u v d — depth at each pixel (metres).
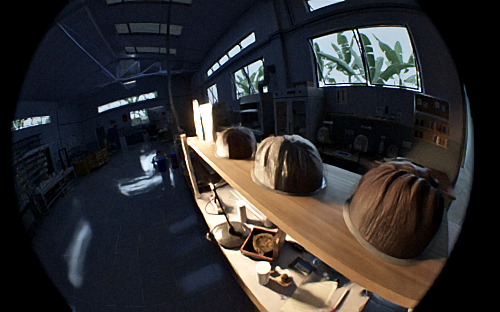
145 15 2.431
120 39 3.265
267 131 3.051
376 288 0.050
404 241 0.062
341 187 0.237
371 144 1.608
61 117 3.628
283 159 0.254
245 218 0.776
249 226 0.746
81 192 2.356
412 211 0.061
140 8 1.986
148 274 0.918
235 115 5.163
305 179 0.239
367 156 1.437
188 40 4.760
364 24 0.982
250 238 0.643
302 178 0.240
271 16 2.247
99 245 1.045
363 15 0.861
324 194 0.229
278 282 0.403
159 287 0.802
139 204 2.170
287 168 0.245
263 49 3.028
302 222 0.178
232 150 0.454
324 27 1.562
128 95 8.360
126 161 5.024
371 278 0.063
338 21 1.289
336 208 0.188
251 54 3.476
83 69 3.214
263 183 0.293
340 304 0.218
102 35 2.354
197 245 1.407
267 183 0.266
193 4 2.499
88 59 2.940
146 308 0.515
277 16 2.174
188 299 0.742
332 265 0.112
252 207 0.878
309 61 2.144
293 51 2.347
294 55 2.369
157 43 4.568
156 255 1.194
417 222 0.054
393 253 0.069
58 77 1.760
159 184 2.936
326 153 1.729
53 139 2.878
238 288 0.890
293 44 2.272
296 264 0.459
